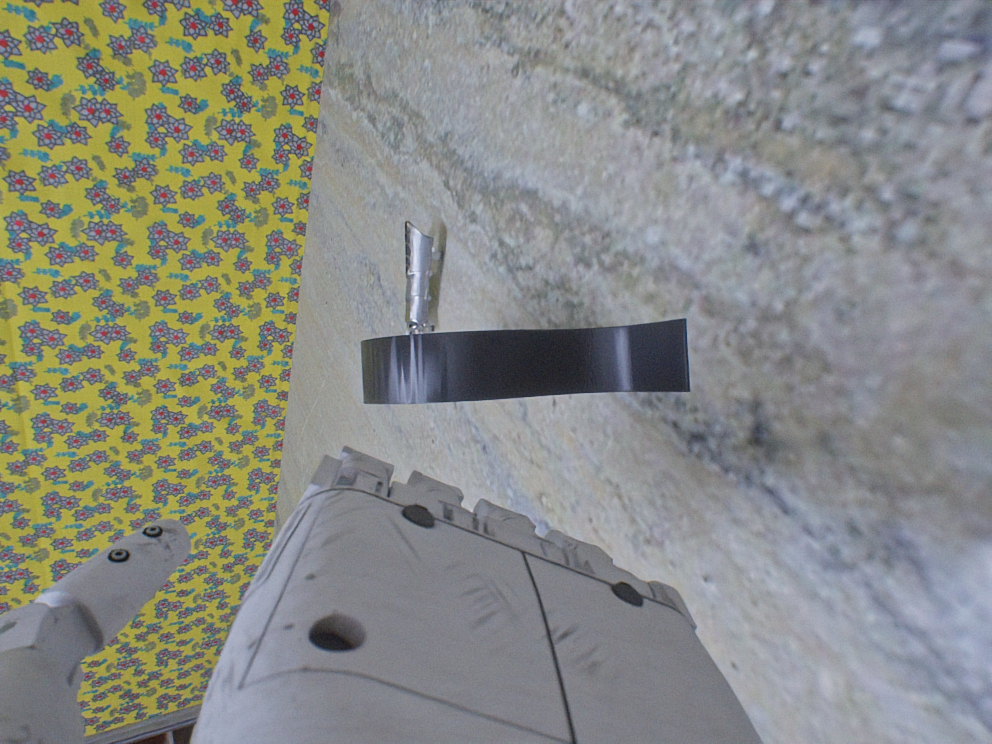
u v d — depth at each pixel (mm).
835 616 167
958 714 143
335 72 535
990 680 137
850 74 159
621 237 235
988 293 135
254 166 584
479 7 320
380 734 57
